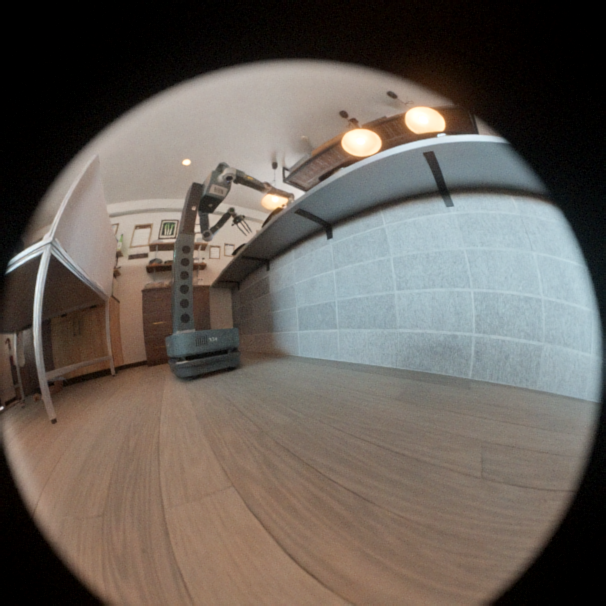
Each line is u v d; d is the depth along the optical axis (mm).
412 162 267
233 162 1047
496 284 355
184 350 776
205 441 327
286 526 150
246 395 607
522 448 116
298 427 385
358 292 935
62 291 357
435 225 484
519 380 330
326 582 75
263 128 583
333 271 1034
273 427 390
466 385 483
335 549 114
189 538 112
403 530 116
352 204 693
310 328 1298
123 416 392
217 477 228
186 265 795
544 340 195
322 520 156
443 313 602
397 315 791
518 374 334
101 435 259
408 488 176
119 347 1401
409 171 329
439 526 100
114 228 962
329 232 959
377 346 917
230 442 330
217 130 464
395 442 287
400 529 119
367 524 139
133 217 1110
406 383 602
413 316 724
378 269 803
